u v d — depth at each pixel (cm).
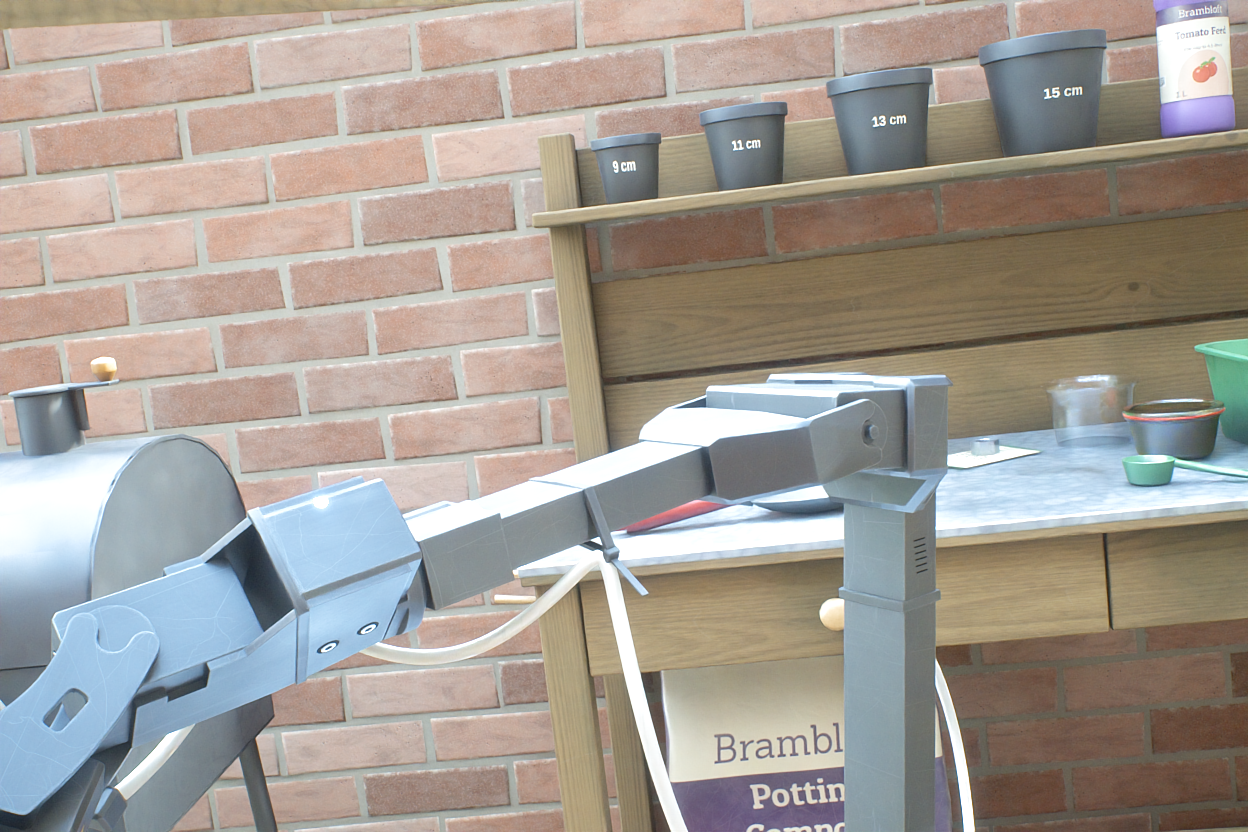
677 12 183.8
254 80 189.6
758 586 141.8
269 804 164.7
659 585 142.6
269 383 195.5
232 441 197.2
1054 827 195.9
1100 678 192.4
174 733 49.5
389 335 193.1
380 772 202.8
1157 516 135.5
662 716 198.2
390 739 201.8
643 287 185.9
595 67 185.6
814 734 162.6
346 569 45.3
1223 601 138.8
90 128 191.9
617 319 186.7
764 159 170.6
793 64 183.7
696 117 185.5
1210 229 179.2
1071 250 180.9
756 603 142.1
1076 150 163.5
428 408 194.4
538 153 188.0
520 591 196.8
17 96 192.1
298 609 44.2
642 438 59.5
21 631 124.0
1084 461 161.0
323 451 196.2
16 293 196.5
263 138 190.5
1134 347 182.1
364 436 195.5
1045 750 194.4
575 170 182.6
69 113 192.0
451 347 192.9
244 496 198.1
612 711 192.4
